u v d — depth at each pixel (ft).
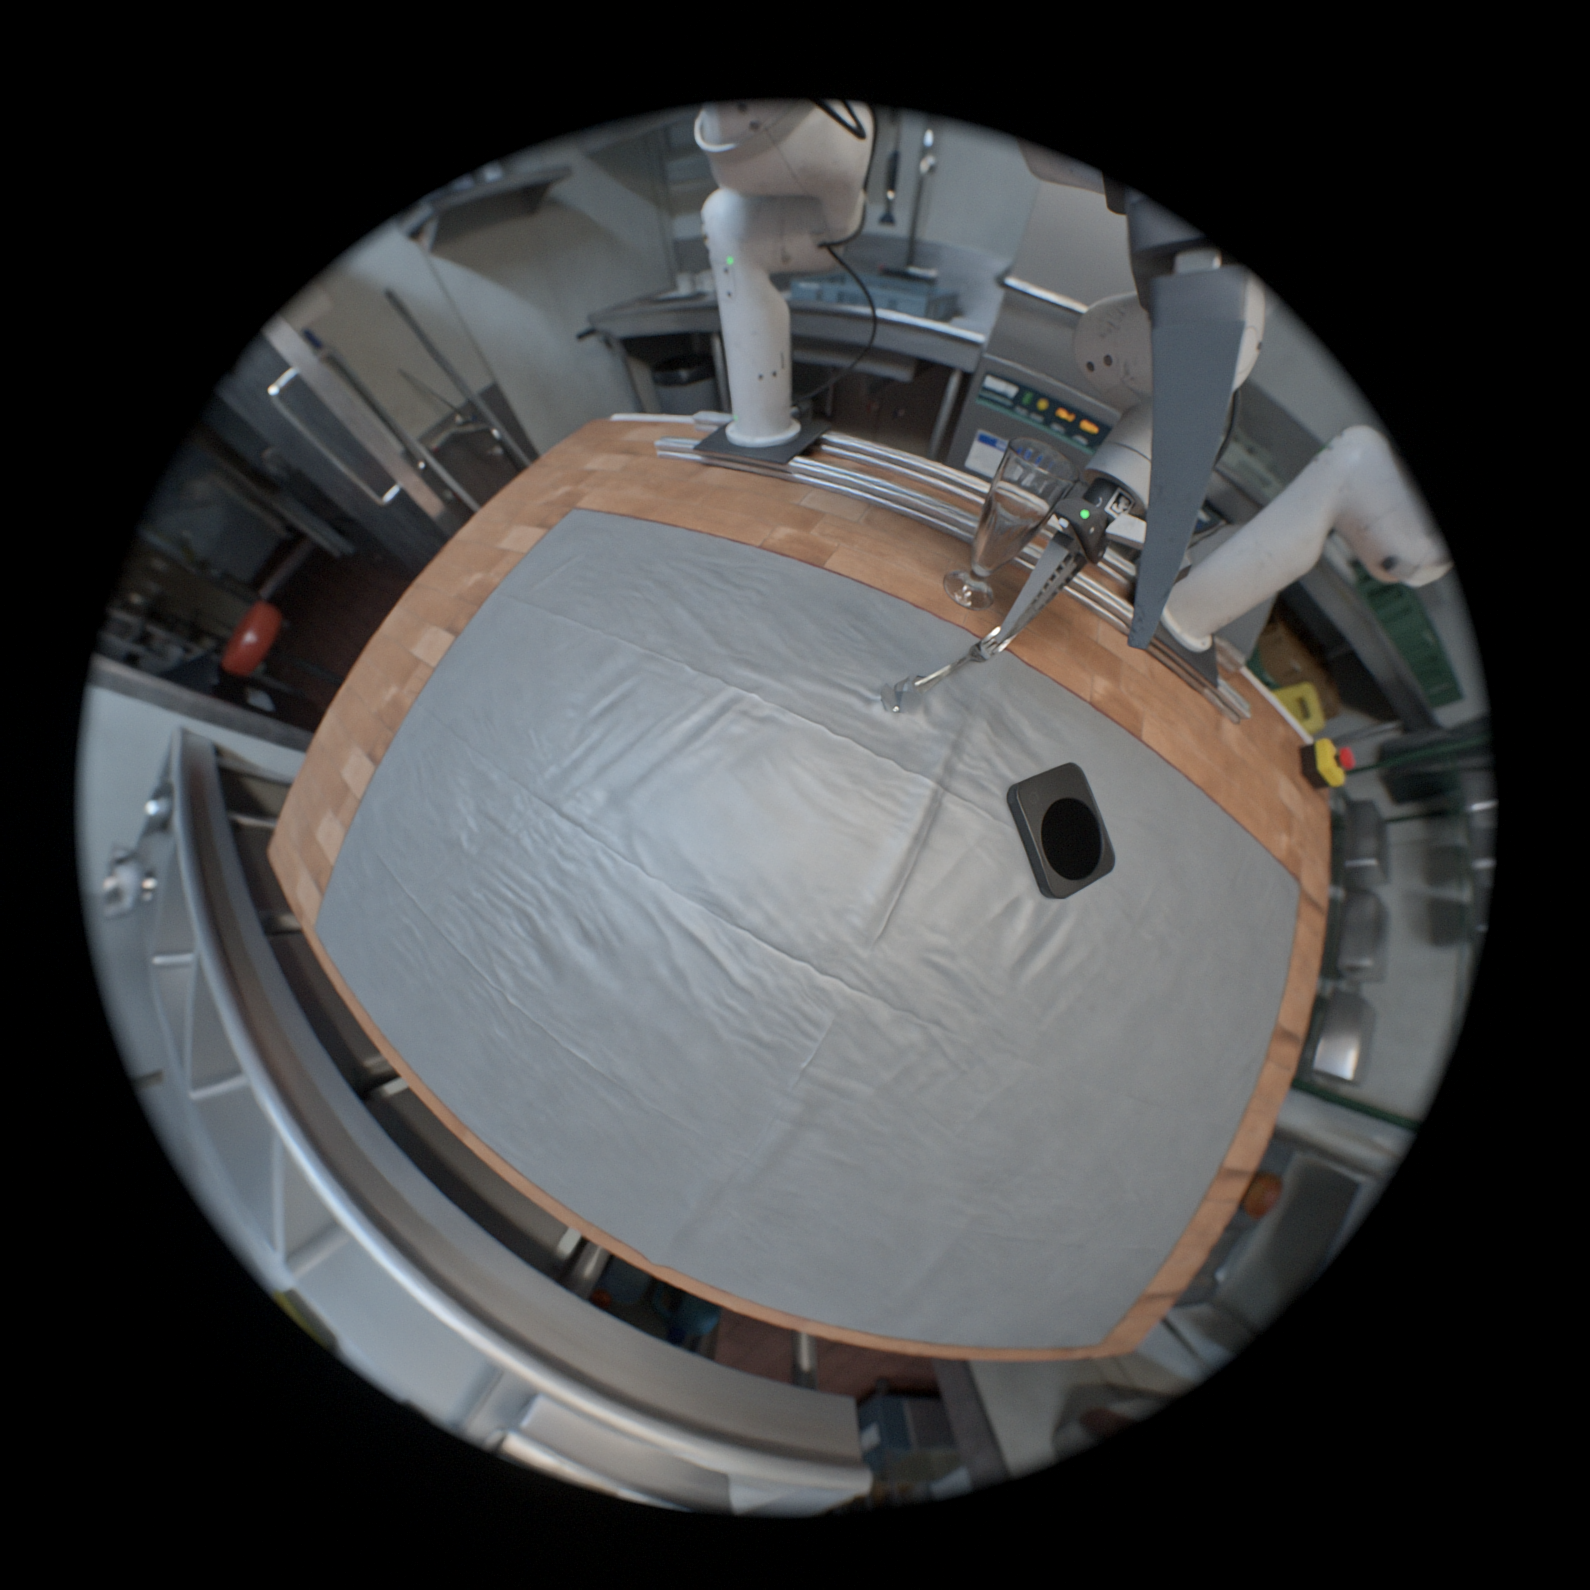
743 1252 0.719
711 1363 0.569
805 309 1.874
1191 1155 0.680
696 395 3.517
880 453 1.305
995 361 1.776
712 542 1.270
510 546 1.354
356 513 1.681
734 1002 0.916
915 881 0.976
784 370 0.970
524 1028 0.893
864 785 1.037
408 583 5.008
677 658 1.144
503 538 1.377
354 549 5.512
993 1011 0.887
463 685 1.167
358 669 1.250
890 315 1.714
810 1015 0.904
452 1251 0.559
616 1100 0.848
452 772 1.084
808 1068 0.869
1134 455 0.489
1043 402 1.888
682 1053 0.884
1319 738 2.511
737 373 0.964
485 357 1.804
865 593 1.191
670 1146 0.815
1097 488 0.623
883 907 0.957
